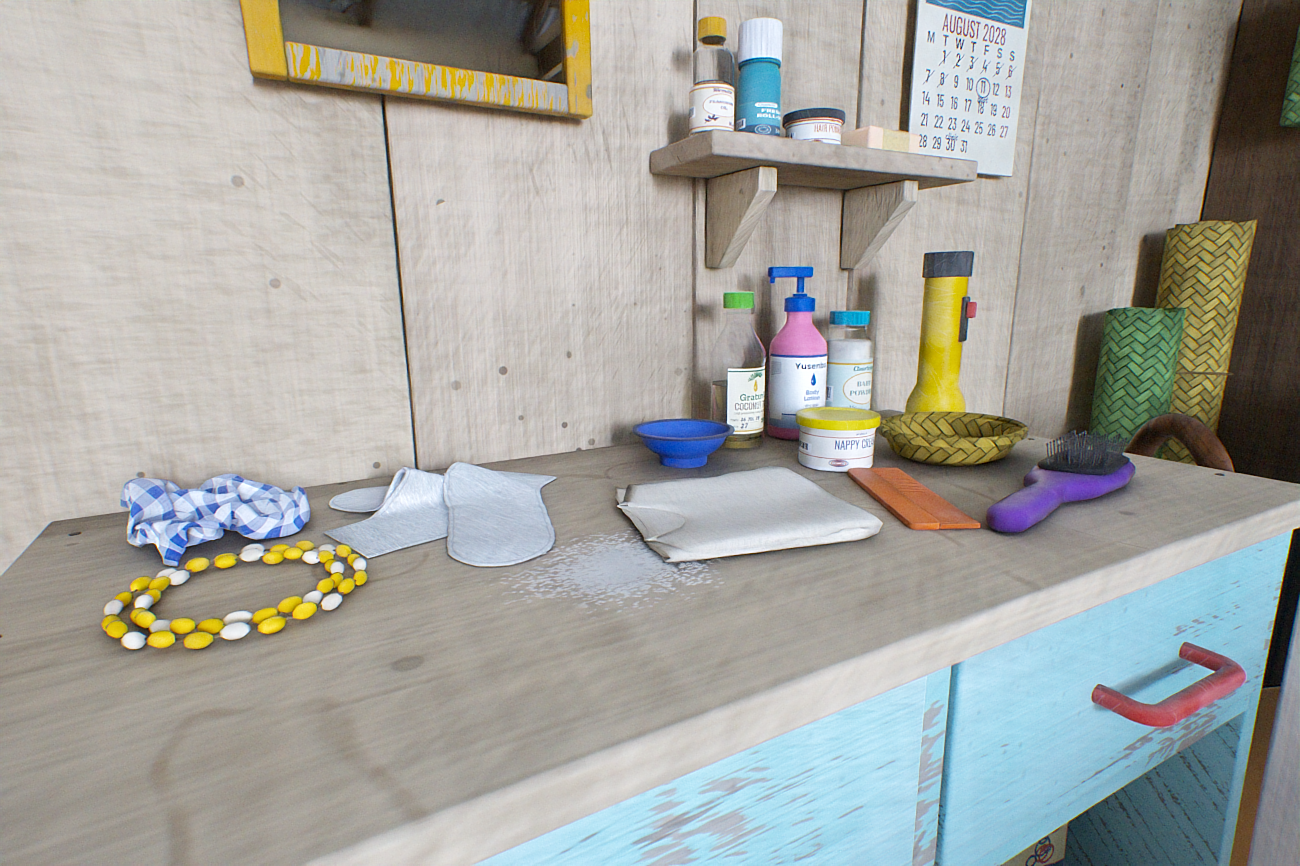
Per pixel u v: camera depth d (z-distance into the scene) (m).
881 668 0.330
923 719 0.382
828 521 0.460
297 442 0.614
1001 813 0.435
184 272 0.551
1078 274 1.152
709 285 0.798
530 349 0.705
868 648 0.331
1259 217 1.232
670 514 0.511
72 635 0.356
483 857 0.239
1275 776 0.773
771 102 0.695
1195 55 1.193
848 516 0.466
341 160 0.590
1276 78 1.196
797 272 0.751
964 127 0.925
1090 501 0.553
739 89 0.704
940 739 0.394
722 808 0.310
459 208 0.645
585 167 0.698
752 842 0.324
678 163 0.680
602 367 0.750
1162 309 1.093
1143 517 0.515
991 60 0.926
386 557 0.451
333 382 0.619
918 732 0.375
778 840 0.333
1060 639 0.432
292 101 0.565
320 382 0.614
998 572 0.418
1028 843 0.469
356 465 0.643
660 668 0.316
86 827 0.229
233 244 0.563
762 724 0.296
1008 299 1.077
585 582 0.407
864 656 0.325
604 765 0.258
